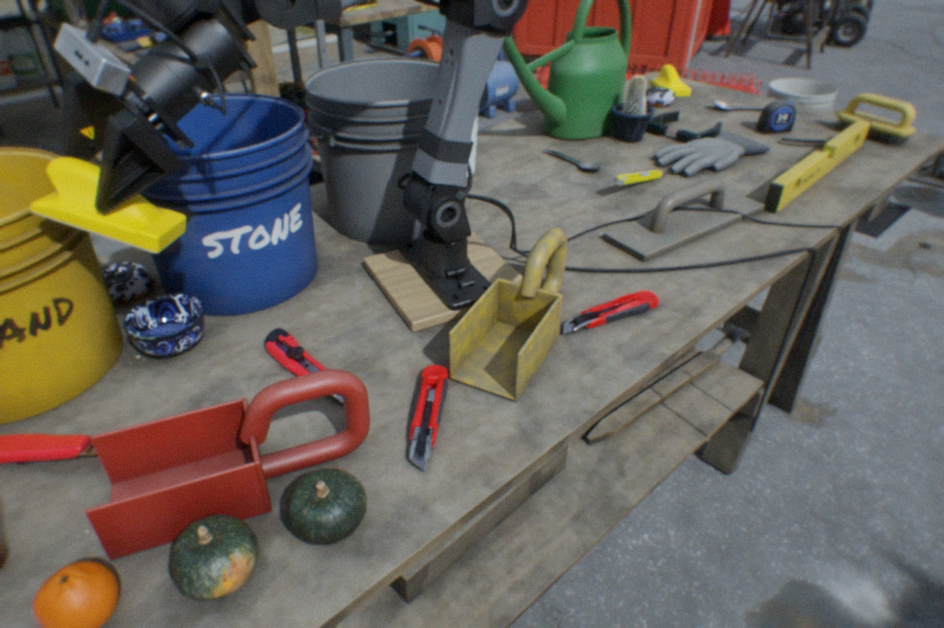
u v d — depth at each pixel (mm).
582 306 893
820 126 1467
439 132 802
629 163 1305
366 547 585
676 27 4147
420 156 837
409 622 1040
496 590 1084
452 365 758
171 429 632
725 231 1066
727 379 1512
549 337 791
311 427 709
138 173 612
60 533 601
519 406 732
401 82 1114
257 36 2204
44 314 686
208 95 622
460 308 862
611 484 1264
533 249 806
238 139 972
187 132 943
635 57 4347
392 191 983
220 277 844
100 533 553
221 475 569
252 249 836
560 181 1237
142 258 1015
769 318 1475
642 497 1241
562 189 1207
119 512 548
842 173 1252
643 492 1247
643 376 774
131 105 567
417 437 679
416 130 936
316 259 969
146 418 723
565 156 1318
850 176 1240
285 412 729
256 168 776
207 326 865
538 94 1297
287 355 786
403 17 4979
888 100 1353
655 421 1403
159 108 584
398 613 1053
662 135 1432
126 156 593
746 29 5186
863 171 1258
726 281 941
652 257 992
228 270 840
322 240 1056
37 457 652
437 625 1036
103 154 584
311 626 525
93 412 732
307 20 643
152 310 830
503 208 893
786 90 3301
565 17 4414
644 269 960
